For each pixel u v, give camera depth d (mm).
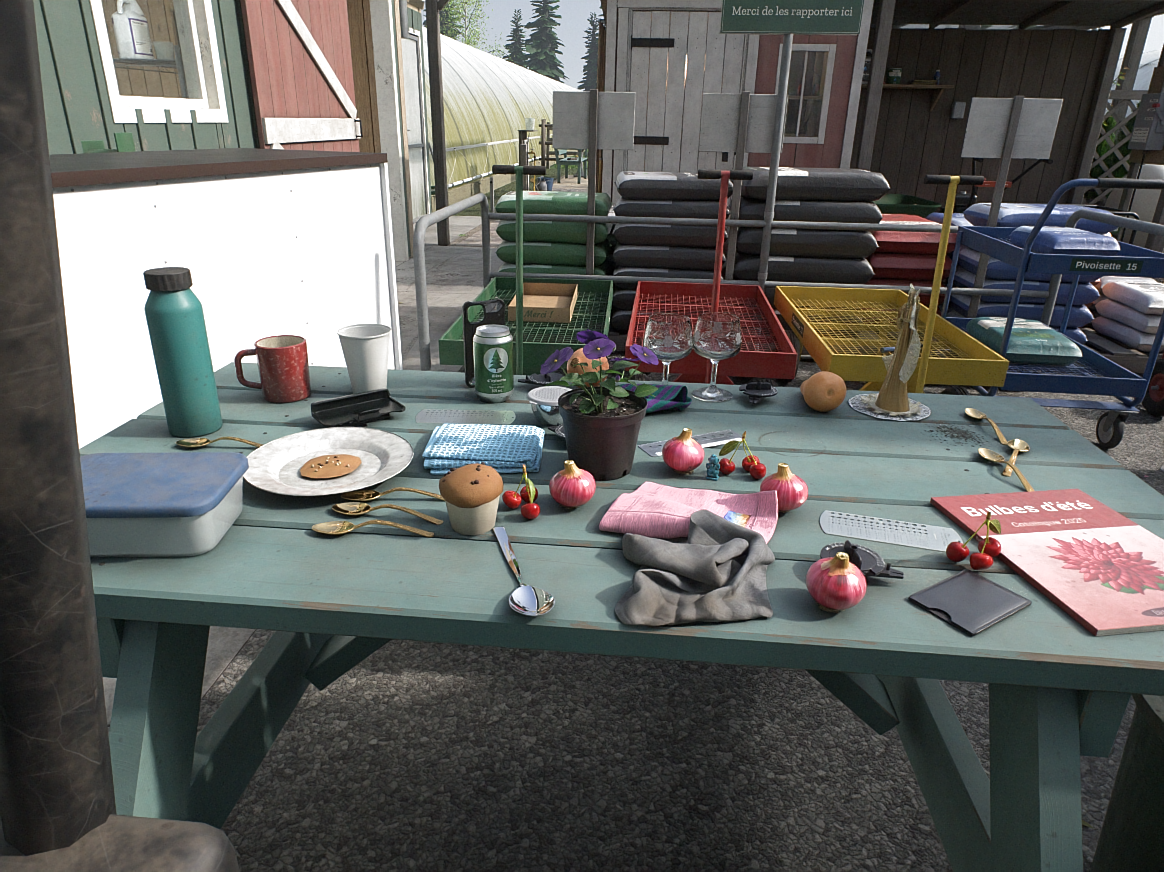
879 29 5250
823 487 1009
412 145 8841
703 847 1344
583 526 901
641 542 817
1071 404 2987
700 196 3842
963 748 1038
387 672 1753
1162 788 1044
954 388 2924
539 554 842
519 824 1381
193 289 1951
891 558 847
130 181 1718
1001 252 3014
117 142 2831
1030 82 6471
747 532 827
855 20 3400
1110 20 6206
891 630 726
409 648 1833
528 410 1256
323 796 1431
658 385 1302
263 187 2125
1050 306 3792
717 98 3626
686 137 5610
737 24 3448
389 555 834
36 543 209
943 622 739
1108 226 3719
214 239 1990
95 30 2886
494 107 14652
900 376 1244
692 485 1008
